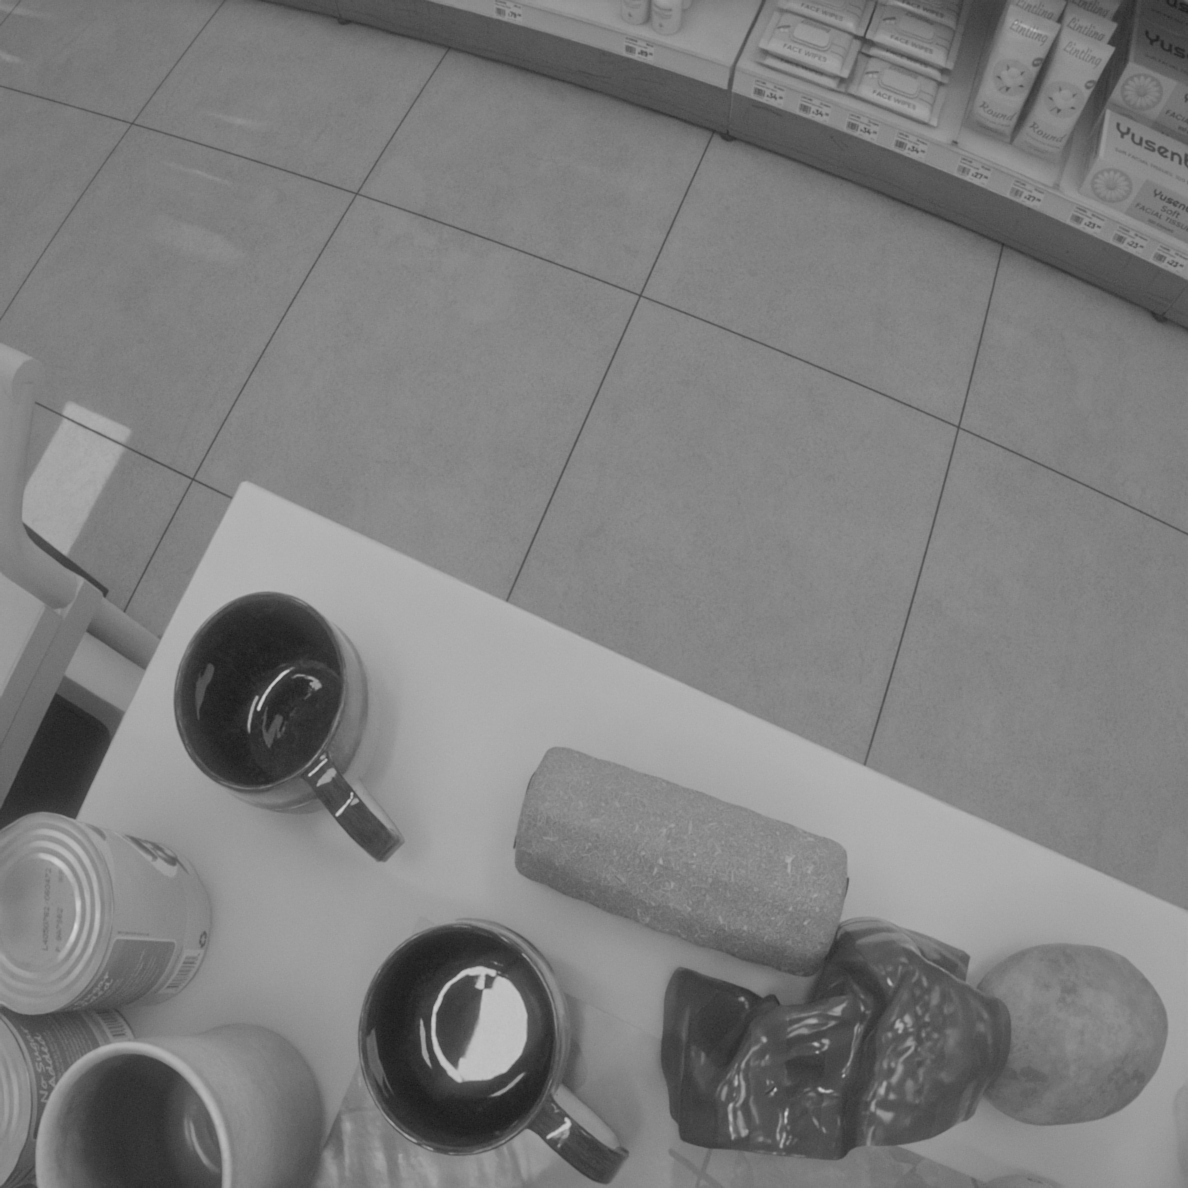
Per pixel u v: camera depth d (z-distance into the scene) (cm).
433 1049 40.6
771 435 152.0
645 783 41.0
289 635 45.2
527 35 169.7
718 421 153.1
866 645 140.6
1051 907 43.2
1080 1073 35.5
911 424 152.1
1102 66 127.0
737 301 160.4
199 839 45.4
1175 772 132.7
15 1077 32.6
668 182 169.1
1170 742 134.2
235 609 40.8
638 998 42.7
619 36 157.9
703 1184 39.9
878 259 162.7
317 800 41.6
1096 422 151.7
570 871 39.7
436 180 170.8
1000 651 139.7
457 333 159.8
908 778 134.2
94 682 87.8
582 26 159.2
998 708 136.9
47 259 169.3
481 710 47.2
